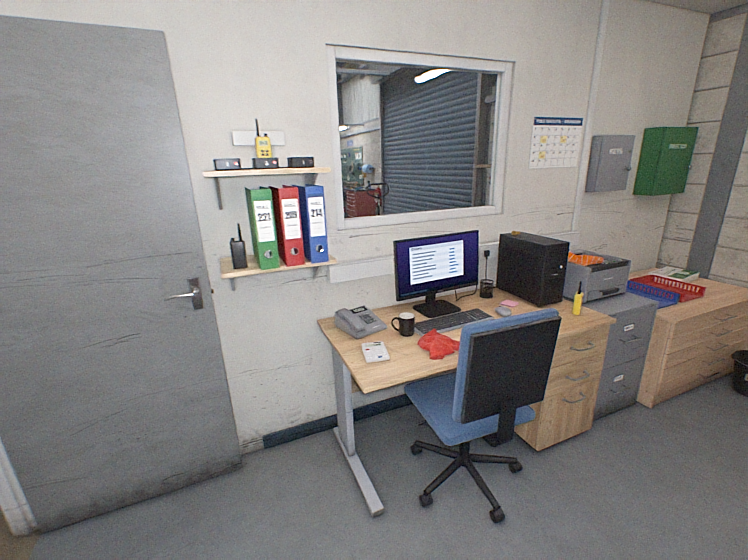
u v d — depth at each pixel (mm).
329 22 1615
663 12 2364
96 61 1267
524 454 1973
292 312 1920
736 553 1454
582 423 2051
